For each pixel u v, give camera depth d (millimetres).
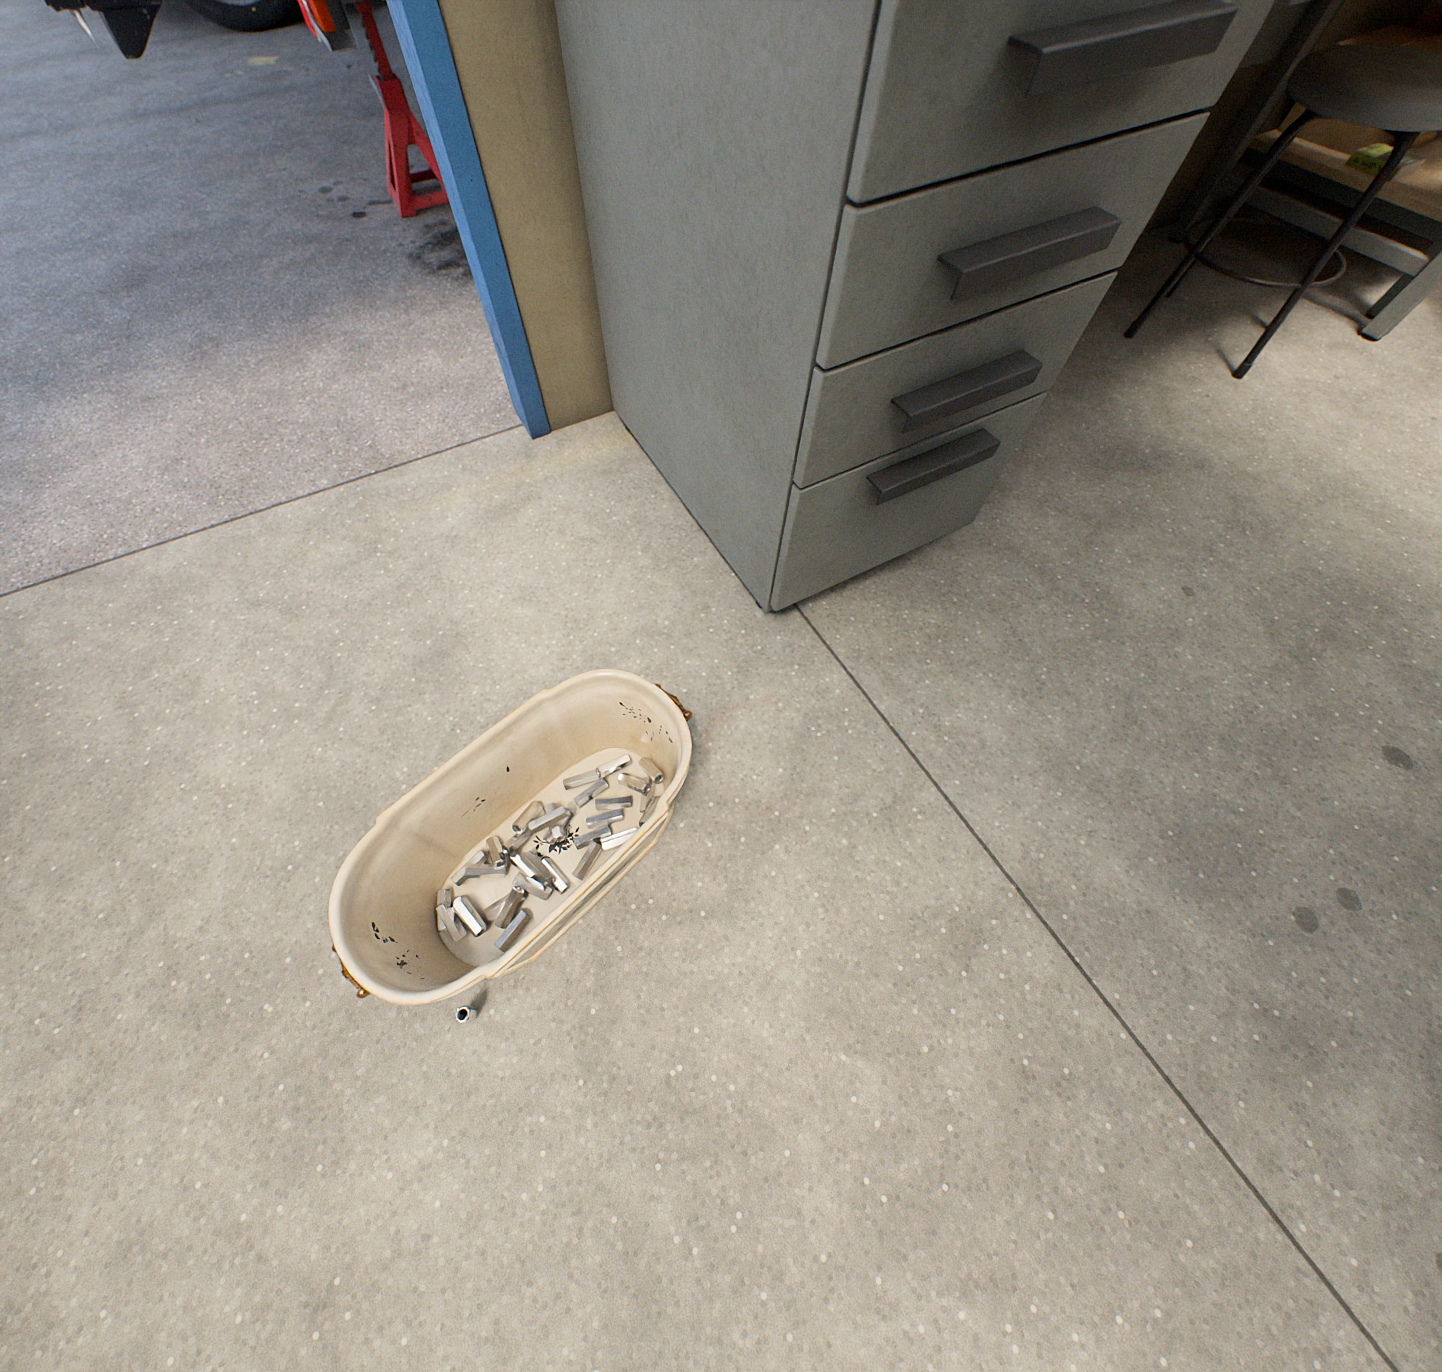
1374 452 1133
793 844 767
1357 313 1376
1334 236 1057
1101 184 527
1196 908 721
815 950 703
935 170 439
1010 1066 642
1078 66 393
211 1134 621
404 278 1515
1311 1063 639
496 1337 542
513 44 733
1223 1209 580
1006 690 879
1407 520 1042
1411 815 775
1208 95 506
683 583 991
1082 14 399
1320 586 970
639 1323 545
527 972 695
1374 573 982
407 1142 615
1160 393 1234
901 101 388
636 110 640
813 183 458
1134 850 757
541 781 781
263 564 1025
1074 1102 625
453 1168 604
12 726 870
